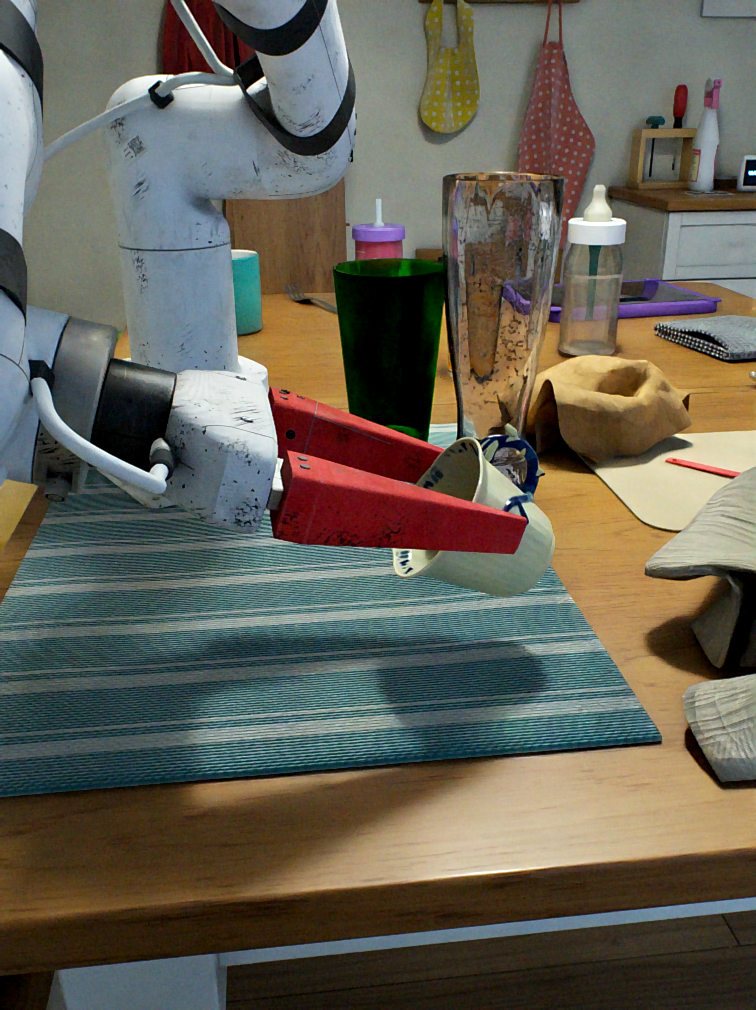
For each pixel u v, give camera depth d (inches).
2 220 13.24
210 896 13.70
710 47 94.42
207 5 86.32
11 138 13.42
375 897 13.87
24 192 15.03
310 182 24.49
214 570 23.10
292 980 47.33
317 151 23.02
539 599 21.51
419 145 94.74
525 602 21.39
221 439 15.00
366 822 15.08
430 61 90.87
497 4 90.56
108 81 89.14
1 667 19.09
